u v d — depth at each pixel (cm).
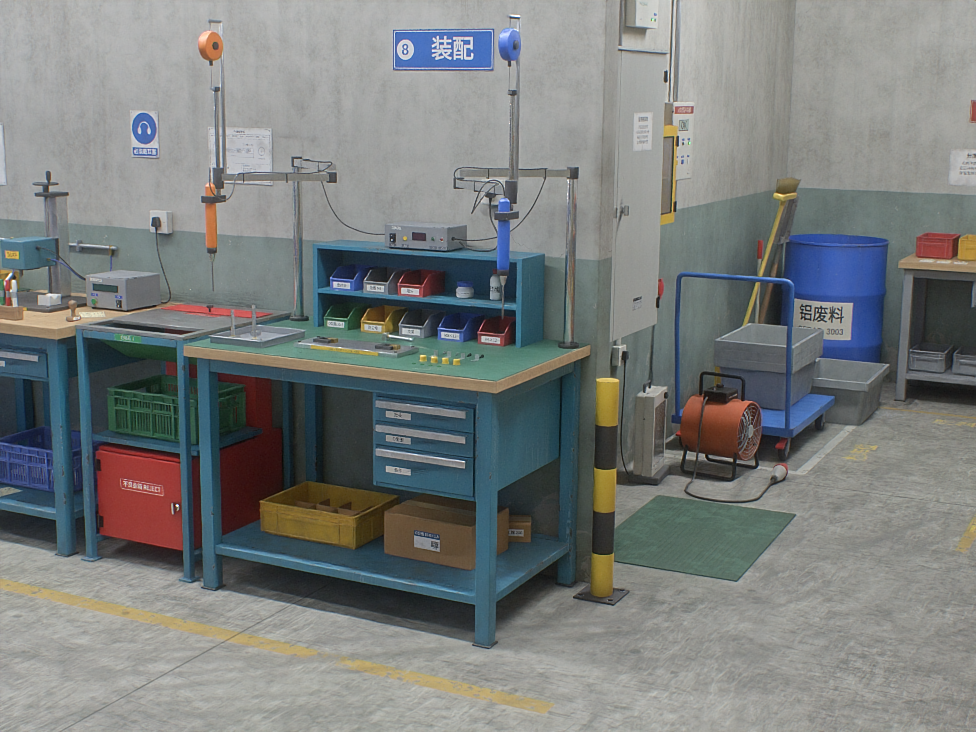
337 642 437.3
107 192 562.8
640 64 545.9
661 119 573.0
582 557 492.0
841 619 461.4
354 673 414.2
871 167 828.8
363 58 498.3
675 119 642.3
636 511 576.1
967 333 819.8
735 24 732.1
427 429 431.9
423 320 499.3
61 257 553.2
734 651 433.9
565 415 478.5
